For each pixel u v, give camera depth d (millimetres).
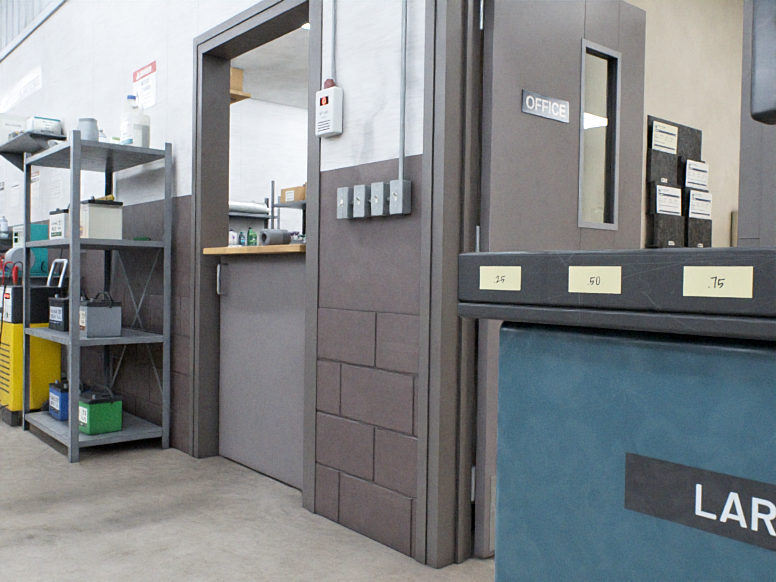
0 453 3677
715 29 3769
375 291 2543
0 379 4468
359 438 2609
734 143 3942
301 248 2917
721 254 478
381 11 2515
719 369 509
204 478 3288
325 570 2286
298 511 2851
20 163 6088
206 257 3630
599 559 584
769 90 930
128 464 3506
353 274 2640
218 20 3453
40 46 5826
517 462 649
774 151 1514
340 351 2697
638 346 557
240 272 3508
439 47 2292
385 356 2496
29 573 2227
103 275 4692
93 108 4838
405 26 2385
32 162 4094
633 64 2867
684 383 529
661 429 542
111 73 4573
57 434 3690
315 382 2817
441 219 2286
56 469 3398
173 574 2237
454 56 2295
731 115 3911
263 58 6895
